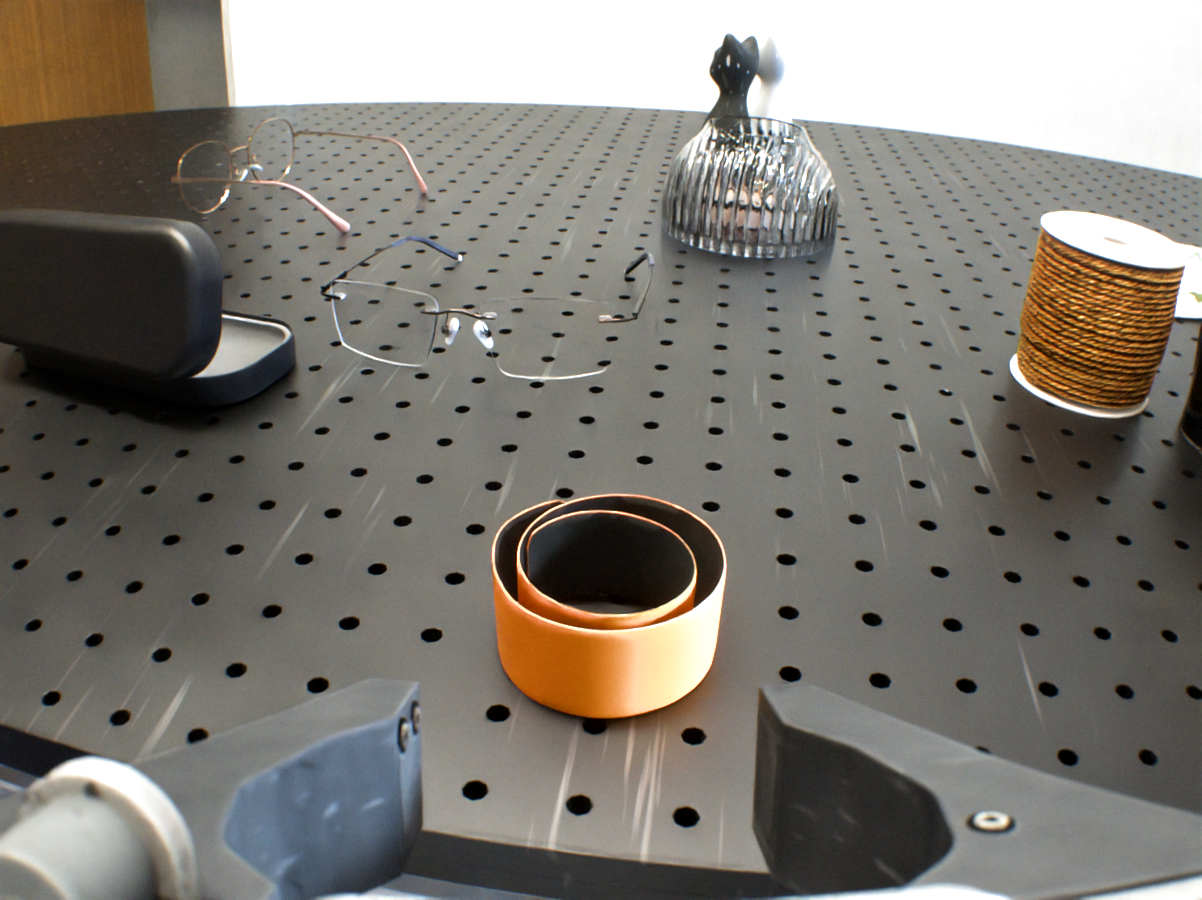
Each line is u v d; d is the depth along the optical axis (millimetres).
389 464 333
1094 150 942
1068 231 369
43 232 348
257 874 75
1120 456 349
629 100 1004
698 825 204
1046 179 758
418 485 322
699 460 340
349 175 682
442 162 713
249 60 1017
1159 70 878
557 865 200
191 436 347
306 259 519
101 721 220
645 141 786
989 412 377
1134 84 893
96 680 232
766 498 320
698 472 333
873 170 732
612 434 355
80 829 59
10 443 339
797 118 986
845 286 497
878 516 311
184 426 354
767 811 134
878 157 775
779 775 128
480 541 296
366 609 266
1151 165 936
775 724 133
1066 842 81
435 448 343
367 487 320
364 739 122
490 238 550
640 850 198
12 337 370
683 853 197
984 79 927
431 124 843
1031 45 897
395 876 126
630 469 334
